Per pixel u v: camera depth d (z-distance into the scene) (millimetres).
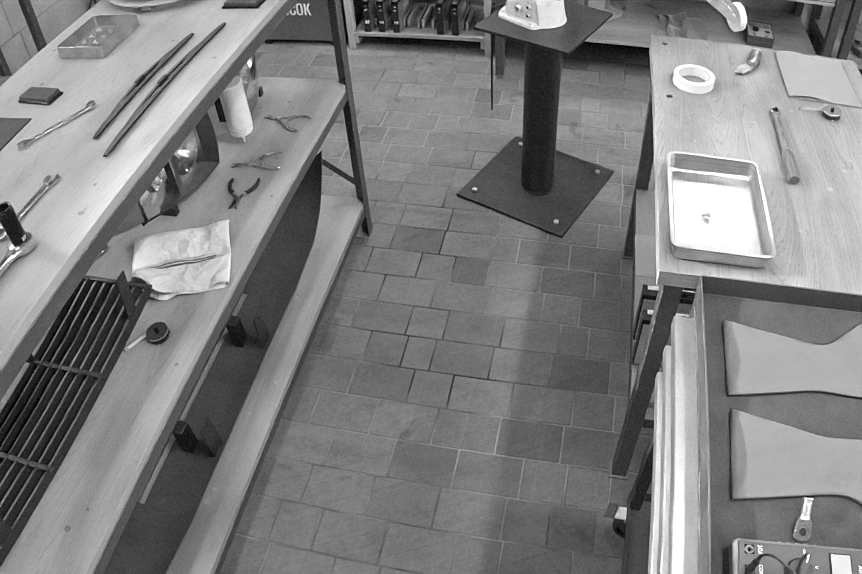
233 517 1657
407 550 1734
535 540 1737
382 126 3052
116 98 1307
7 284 954
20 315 909
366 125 3064
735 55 1817
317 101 2054
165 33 1499
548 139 2507
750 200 1388
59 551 1104
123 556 1551
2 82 3230
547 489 1837
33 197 1087
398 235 2553
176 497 1677
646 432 1941
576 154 2850
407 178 2786
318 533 1774
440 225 2581
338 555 1730
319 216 2414
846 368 1010
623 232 2516
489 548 1729
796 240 1304
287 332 2058
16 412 1301
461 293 2344
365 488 1862
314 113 2008
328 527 1785
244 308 2121
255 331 2051
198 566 1561
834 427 944
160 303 1510
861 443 912
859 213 1353
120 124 1237
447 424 1995
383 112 3129
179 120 1244
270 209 1715
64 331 1433
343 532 1774
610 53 3440
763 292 1109
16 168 1164
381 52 3529
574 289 2334
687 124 1586
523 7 2180
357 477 1886
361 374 2130
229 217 1702
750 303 1117
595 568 1675
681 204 1385
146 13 1592
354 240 2390
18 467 1211
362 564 1711
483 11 3509
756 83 1713
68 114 1281
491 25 2209
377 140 2976
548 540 1737
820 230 1321
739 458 918
